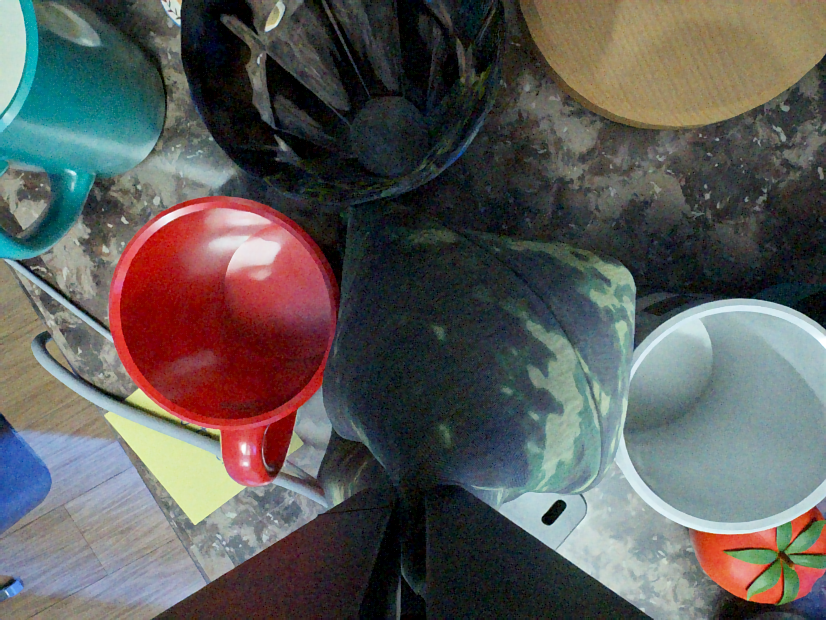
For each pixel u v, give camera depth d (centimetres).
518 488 11.9
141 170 28.7
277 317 28.6
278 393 22.6
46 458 128.5
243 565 5.5
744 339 24.4
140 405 30.2
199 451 30.4
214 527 30.9
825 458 19.8
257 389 23.7
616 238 28.1
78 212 26.2
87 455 128.0
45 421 127.5
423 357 12.2
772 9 24.8
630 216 27.9
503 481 11.1
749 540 25.2
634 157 27.6
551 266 16.9
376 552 5.8
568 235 28.2
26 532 130.9
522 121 27.6
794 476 20.6
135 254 19.6
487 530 6.7
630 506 29.7
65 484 129.1
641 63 25.3
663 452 25.7
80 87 21.4
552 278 16.4
